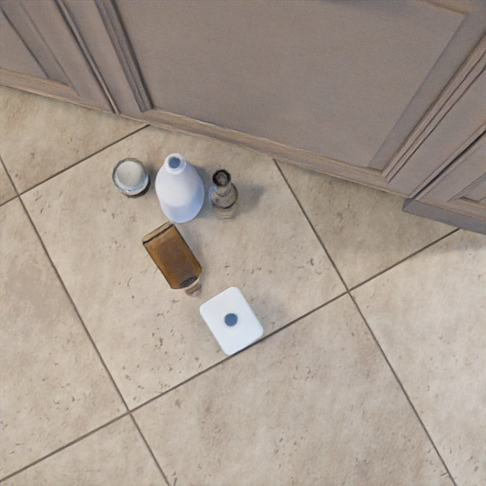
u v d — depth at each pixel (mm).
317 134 1112
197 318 1378
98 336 1373
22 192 1410
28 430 1350
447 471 1343
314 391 1361
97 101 1289
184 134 1423
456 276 1389
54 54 1082
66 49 1060
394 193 1299
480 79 760
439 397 1359
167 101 1165
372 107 938
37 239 1396
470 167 1058
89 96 1267
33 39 1070
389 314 1379
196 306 1381
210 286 1385
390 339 1373
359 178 1291
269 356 1369
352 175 1288
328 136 1106
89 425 1352
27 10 934
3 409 1355
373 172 1238
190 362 1367
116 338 1373
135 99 1196
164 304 1381
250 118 1130
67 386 1361
